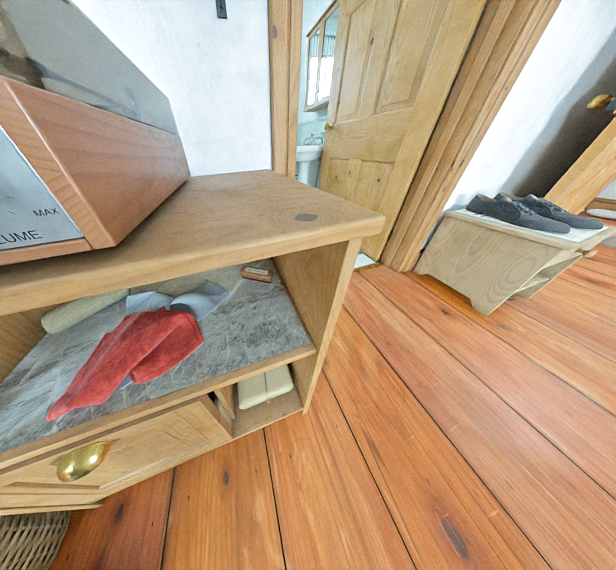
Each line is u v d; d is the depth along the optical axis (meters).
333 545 0.358
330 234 0.136
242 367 0.285
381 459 0.450
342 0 1.020
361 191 1.168
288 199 0.206
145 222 0.166
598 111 0.821
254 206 0.190
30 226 0.089
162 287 0.464
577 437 0.462
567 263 0.723
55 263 0.110
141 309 0.393
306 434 0.497
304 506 0.398
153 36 0.328
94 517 0.402
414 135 0.804
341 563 0.342
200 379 0.272
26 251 0.093
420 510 0.386
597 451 0.441
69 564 0.357
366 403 0.547
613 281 0.908
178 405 0.261
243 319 0.363
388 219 1.015
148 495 0.424
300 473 0.439
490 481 0.412
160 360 0.292
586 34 0.588
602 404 0.514
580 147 0.938
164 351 0.306
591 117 0.830
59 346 0.335
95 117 0.108
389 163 0.951
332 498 0.405
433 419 0.508
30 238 0.092
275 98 0.415
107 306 0.399
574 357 0.622
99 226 0.097
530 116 0.713
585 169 0.689
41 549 0.340
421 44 0.717
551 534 0.355
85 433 0.229
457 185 0.811
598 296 0.835
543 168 0.943
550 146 0.857
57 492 0.300
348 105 1.131
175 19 0.324
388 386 0.581
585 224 0.609
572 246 0.545
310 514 0.389
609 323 0.720
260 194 0.235
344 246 0.174
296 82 0.419
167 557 0.358
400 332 0.739
